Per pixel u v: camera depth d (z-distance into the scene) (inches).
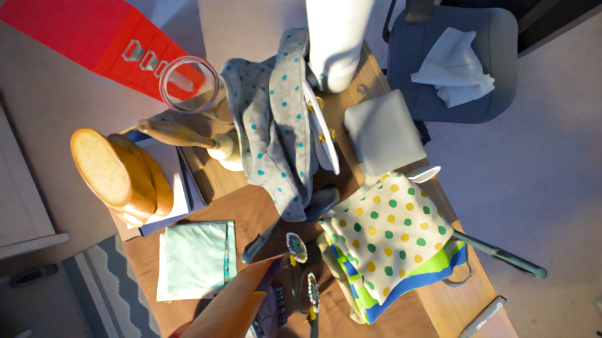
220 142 9.51
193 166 11.72
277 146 9.41
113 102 42.01
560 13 24.69
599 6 23.18
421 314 11.48
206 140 8.39
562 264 40.59
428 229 10.35
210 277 11.22
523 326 40.01
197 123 12.01
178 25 42.80
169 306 11.47
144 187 9.03
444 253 10.64
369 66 12.19
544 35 26.98
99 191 8.61
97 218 40.88
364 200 11.56
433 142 41.71
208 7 43.00
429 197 11.82
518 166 41.50
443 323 11.49
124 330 39.69
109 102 42.01
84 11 25.50
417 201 10.71
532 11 22.65
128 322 39.77
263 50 42.57
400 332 11.43
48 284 40.26
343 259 10.48
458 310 11.52
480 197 41.19
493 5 30.86
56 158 41.44
